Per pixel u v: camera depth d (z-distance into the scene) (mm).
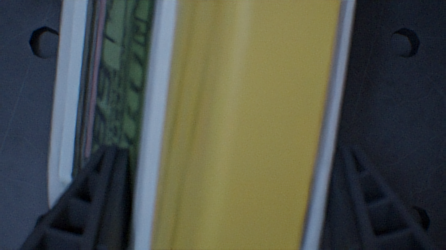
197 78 132
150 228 146
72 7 213
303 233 148
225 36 127
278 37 127
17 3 387
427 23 402
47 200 382
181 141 136
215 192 131
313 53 129
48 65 386
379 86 398
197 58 132
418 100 399
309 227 149
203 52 131
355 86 397
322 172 147
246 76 127
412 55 407
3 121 383
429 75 401
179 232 137
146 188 144
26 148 383
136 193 147
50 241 134
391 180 396
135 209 147
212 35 129
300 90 130
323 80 131
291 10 127
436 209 397
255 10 125
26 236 380
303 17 127
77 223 143
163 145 141
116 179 150
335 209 148
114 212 141
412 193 396
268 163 131
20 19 387
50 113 385
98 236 135
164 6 139
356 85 397
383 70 399
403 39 413
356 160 156
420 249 130
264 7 125
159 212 142
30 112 384
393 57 400
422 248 130
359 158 155
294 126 131
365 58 399
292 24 127
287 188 133
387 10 401
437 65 401
